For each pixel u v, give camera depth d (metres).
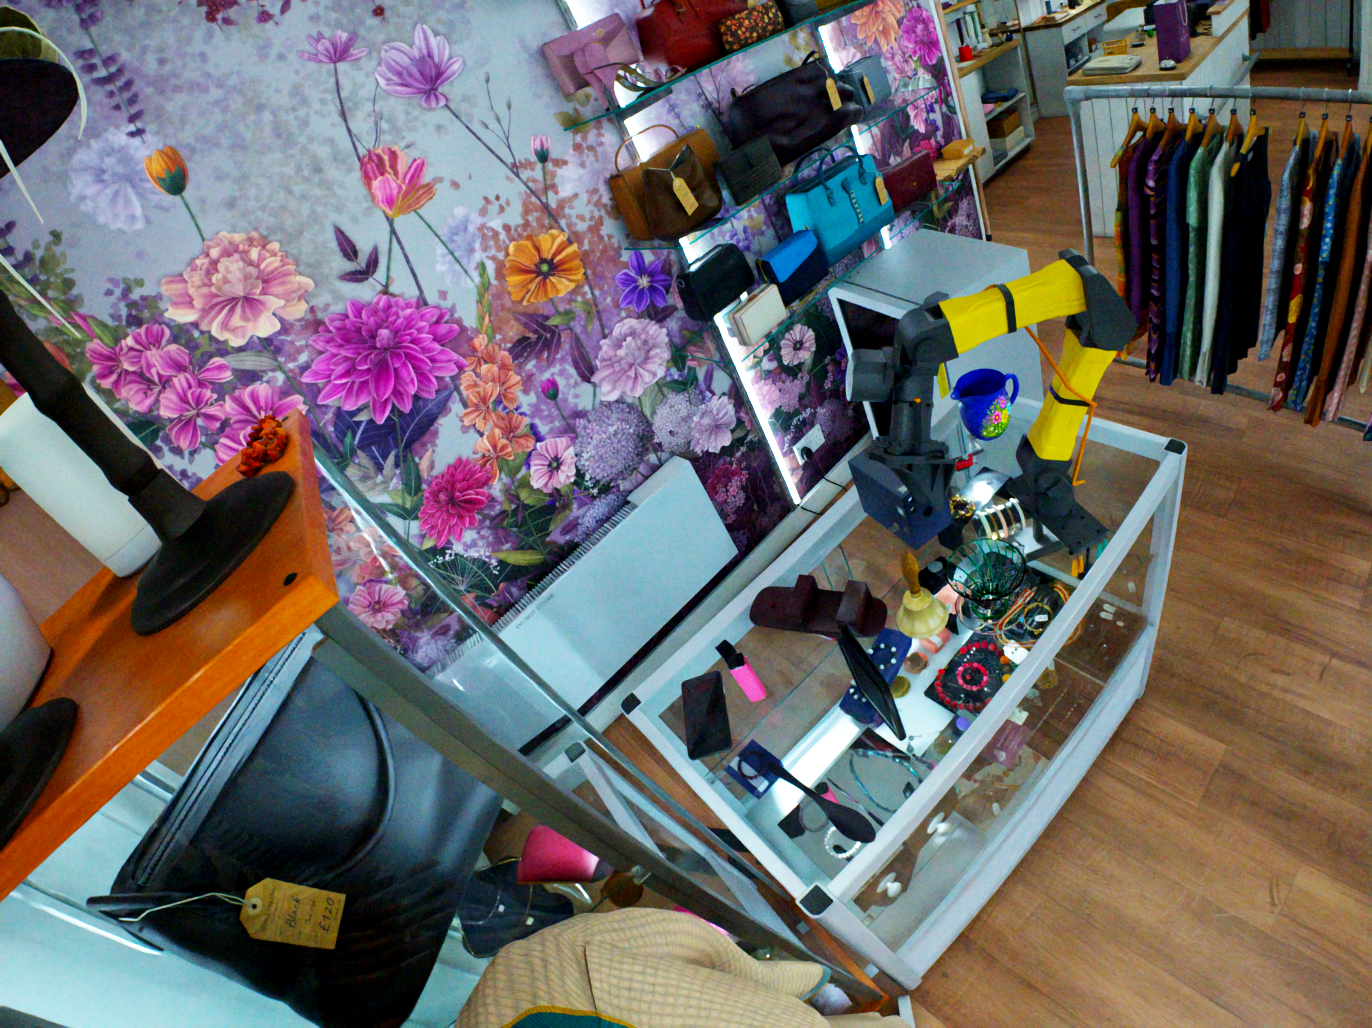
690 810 1.827
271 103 1.078
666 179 1.442
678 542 2.027
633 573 1.949
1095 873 1.272
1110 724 1.403
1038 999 1.130
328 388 1.340
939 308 0.820
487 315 1.527
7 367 0.262
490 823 0.595
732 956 0.461
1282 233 1.330
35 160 0.838
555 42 1.312
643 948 0.354
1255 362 2.150
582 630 1.890
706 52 1.421
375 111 1.212
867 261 2.101
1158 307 1.834
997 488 1.351
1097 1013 1.058
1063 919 1.231
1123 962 1.108
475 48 1.291
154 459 0.437
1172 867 1.201
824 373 2.356
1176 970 1.046
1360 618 1.354
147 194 0.989
